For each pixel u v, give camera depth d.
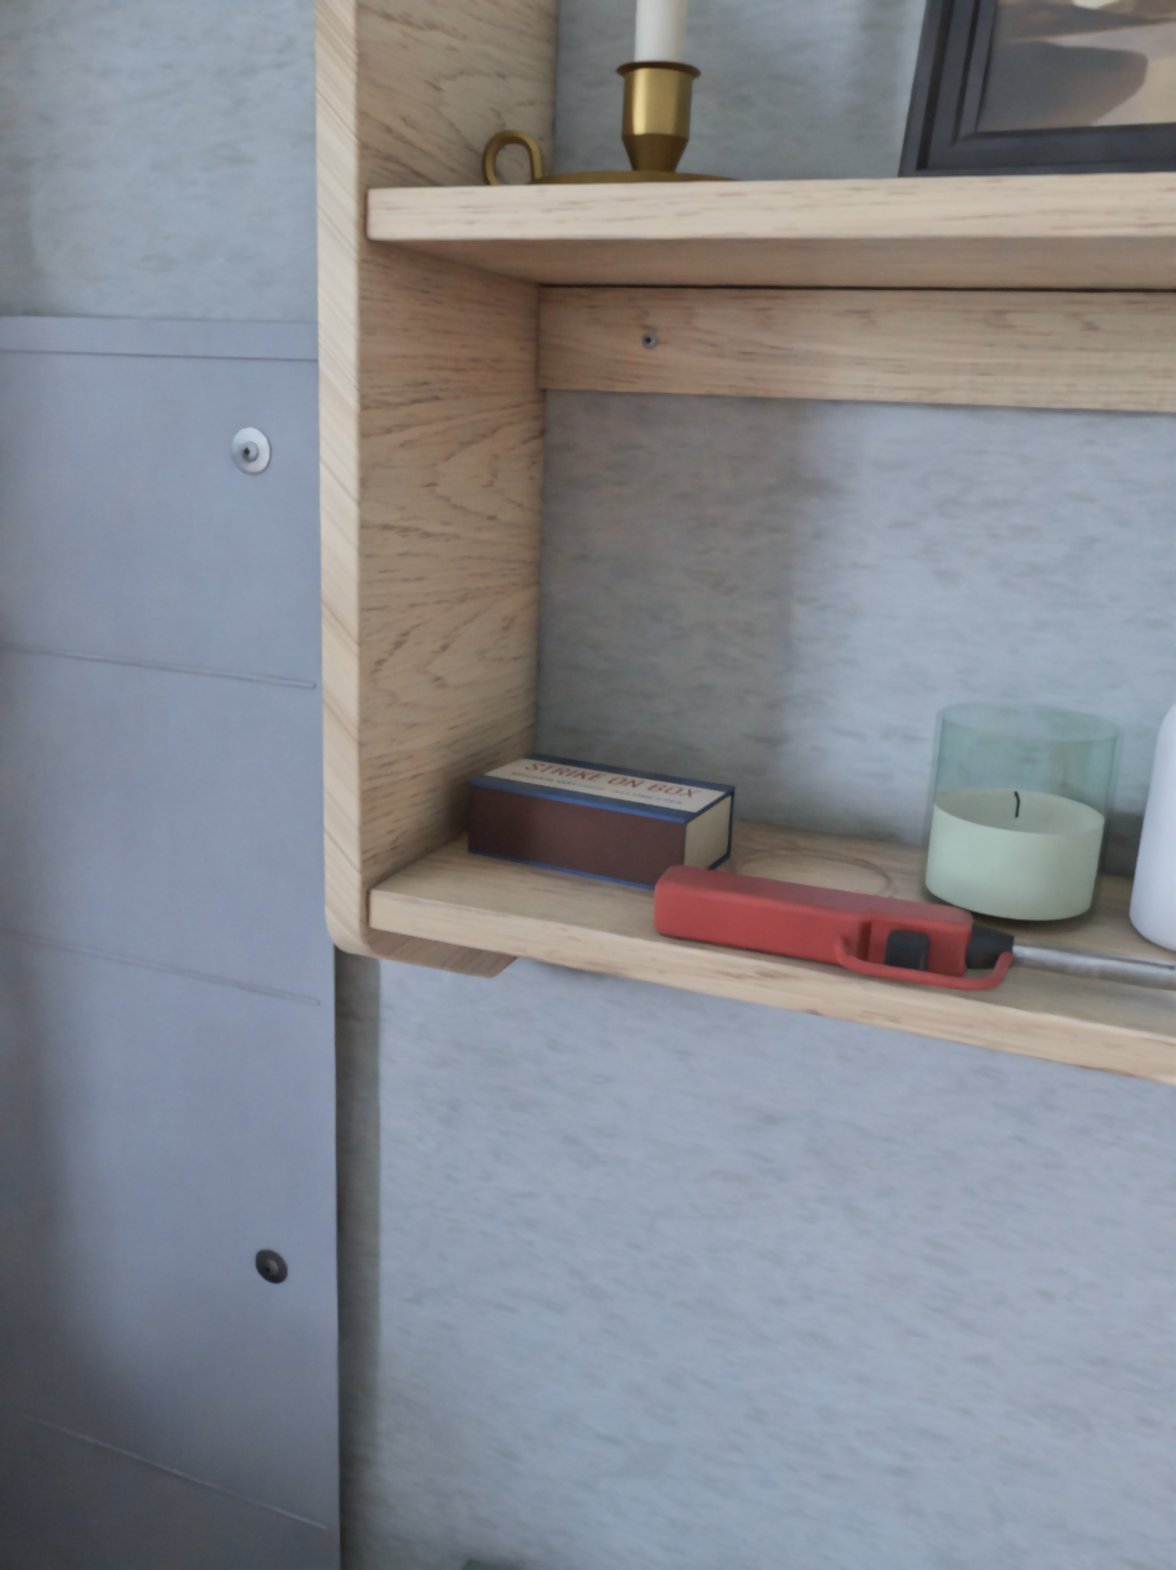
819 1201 0.766
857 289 0.630
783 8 0.627
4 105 0.794
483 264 0.599
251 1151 0.881
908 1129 0.736
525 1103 0.825
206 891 0.843
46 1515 1.049
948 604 0.663
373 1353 0.919
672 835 0.603
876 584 0.673
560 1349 0.860
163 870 0.852
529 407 0.693
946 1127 0.728
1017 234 0.443
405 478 0.584
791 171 0.643
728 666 0.712
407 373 0.573
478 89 0.598
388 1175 0.878
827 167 0.636
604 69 0.663
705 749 0.728
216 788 0.822
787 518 0.682
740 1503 0.836
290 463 0.749
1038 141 0.489
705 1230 0.799
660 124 0.555
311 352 0.727
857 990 0.526
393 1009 0.845
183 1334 0.945
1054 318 0.601
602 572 0.725
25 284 0.819
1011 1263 0.732
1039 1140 0.710
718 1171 0.786
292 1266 0.891
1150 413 0.610
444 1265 0.878
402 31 0.533
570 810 0.624
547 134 0.670
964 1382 0.760
